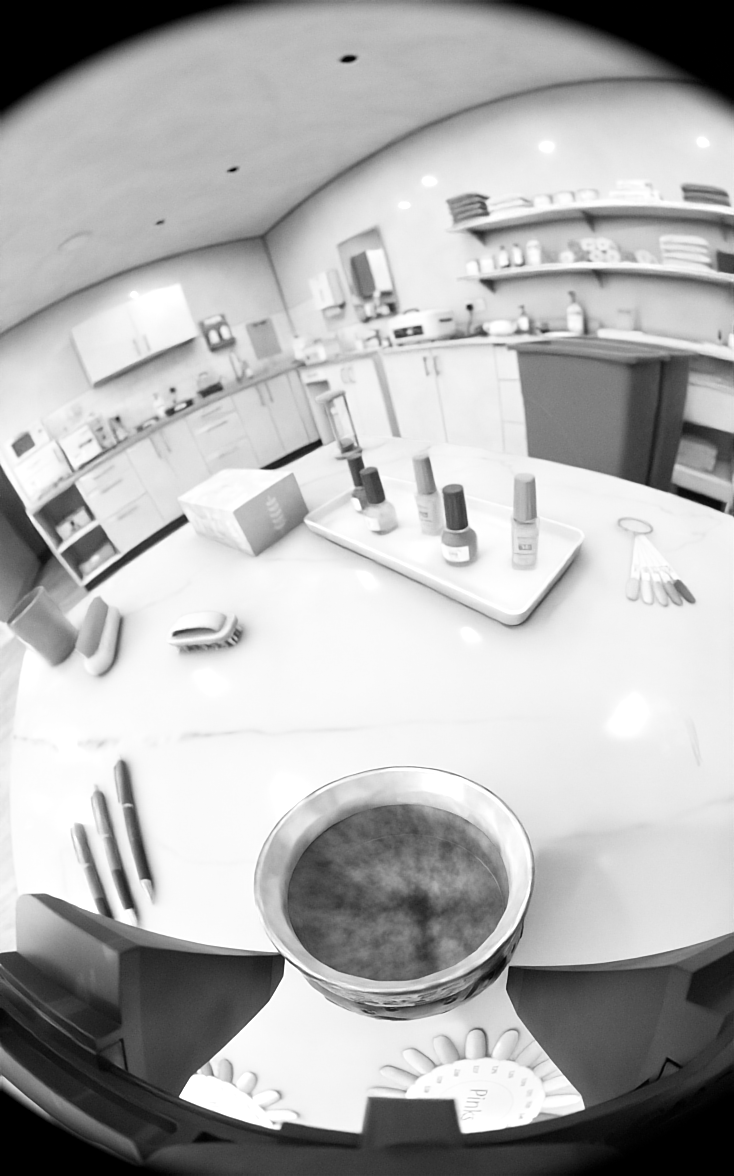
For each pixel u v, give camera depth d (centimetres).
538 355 90.3
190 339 243.2
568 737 18.9
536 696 21.5
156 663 33.3
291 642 30.9
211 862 17.6
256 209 171.7
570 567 29.2
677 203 46.4
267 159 101.3
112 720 28.6
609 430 84.0
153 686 30.8
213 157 81.0
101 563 249.0
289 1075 6.7
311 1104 5.1
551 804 16.3
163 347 224.8
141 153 51.4
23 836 19.1
